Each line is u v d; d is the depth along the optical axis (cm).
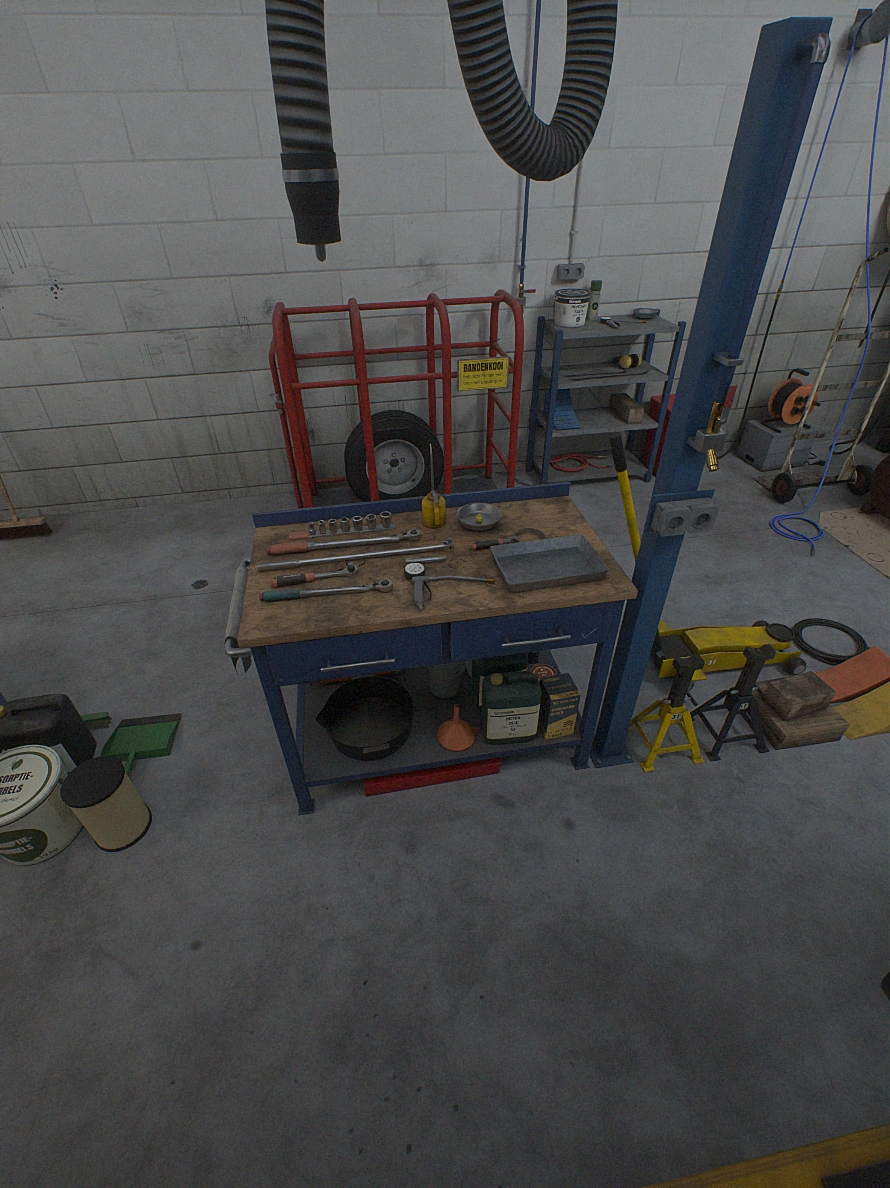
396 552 175.2
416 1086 142.1
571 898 176.8
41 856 187.4
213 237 297.5
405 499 194.5
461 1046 148.2
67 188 276.0
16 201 275.7
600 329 328.8
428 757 198.6
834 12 284.6
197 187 284.1
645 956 163.8
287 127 84.2
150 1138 135.6
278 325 276.3
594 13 89.5
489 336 351.0
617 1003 155.0
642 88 290.0
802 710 216.9
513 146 95.5
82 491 367.1
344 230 305.3
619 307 353.7
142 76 257.1
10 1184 129.9
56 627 283.8
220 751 222.9
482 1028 151.2
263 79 264.4
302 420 353.3
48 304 303.0
